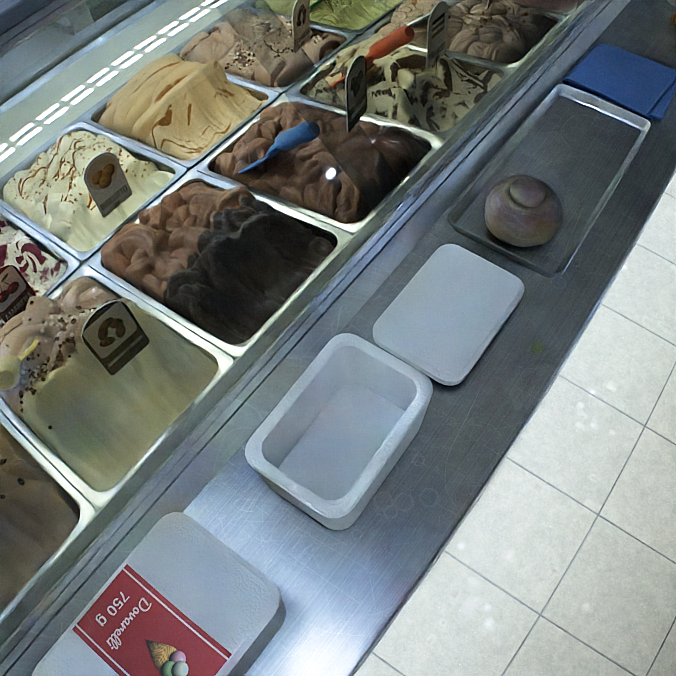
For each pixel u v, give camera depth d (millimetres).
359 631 539
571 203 783
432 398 656
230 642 444
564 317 699
